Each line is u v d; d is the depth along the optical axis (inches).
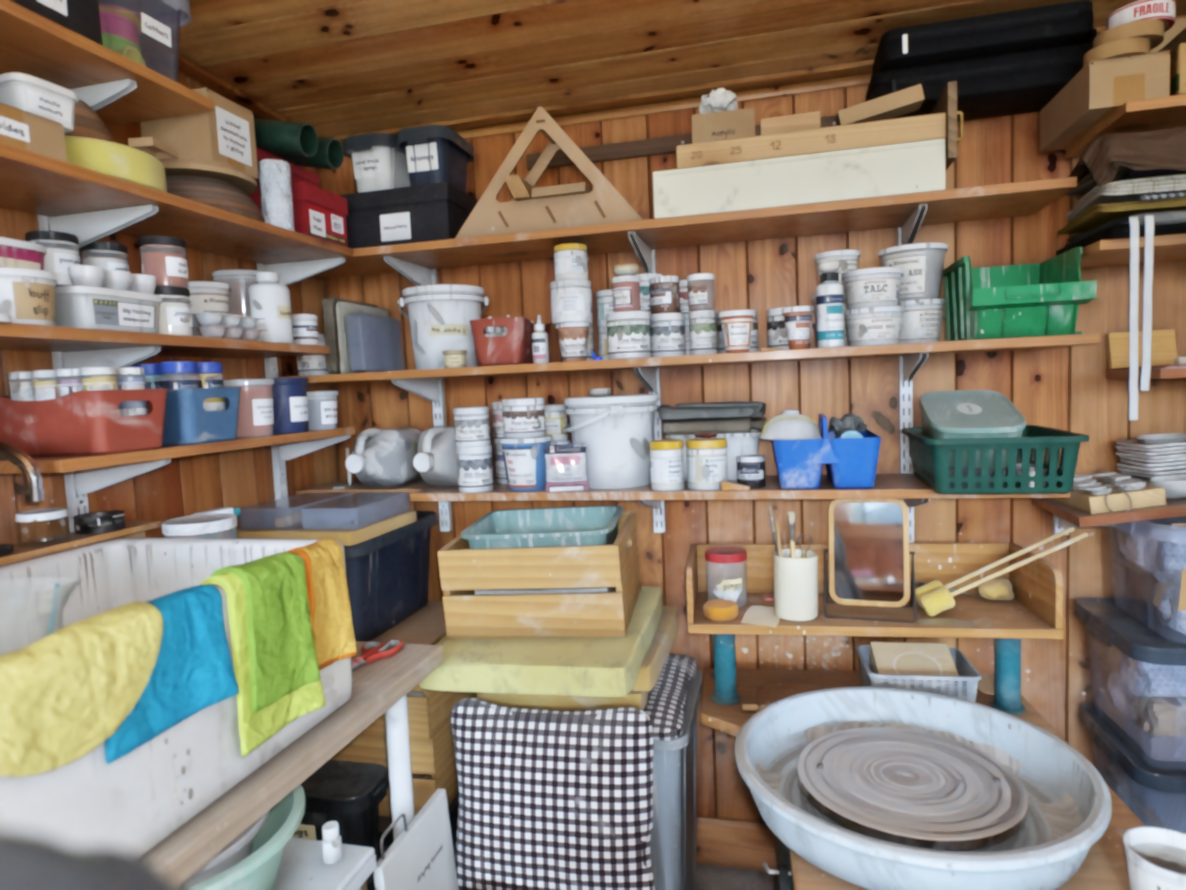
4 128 37.29
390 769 52.74
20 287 39.13
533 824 55.55
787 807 39.24
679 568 73.12
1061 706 65.80
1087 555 64.20
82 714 27.22
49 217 48.96
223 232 55.59
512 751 57.08
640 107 69.76
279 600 38.19
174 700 31.71
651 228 60.95
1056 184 53.37
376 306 76.86
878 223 63.01
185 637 32.46
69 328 41.12
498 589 62.24
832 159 56.95
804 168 57.49
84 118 44.81
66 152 42.08
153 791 30.98
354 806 52.58
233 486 65.85
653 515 73.29
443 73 63.39
